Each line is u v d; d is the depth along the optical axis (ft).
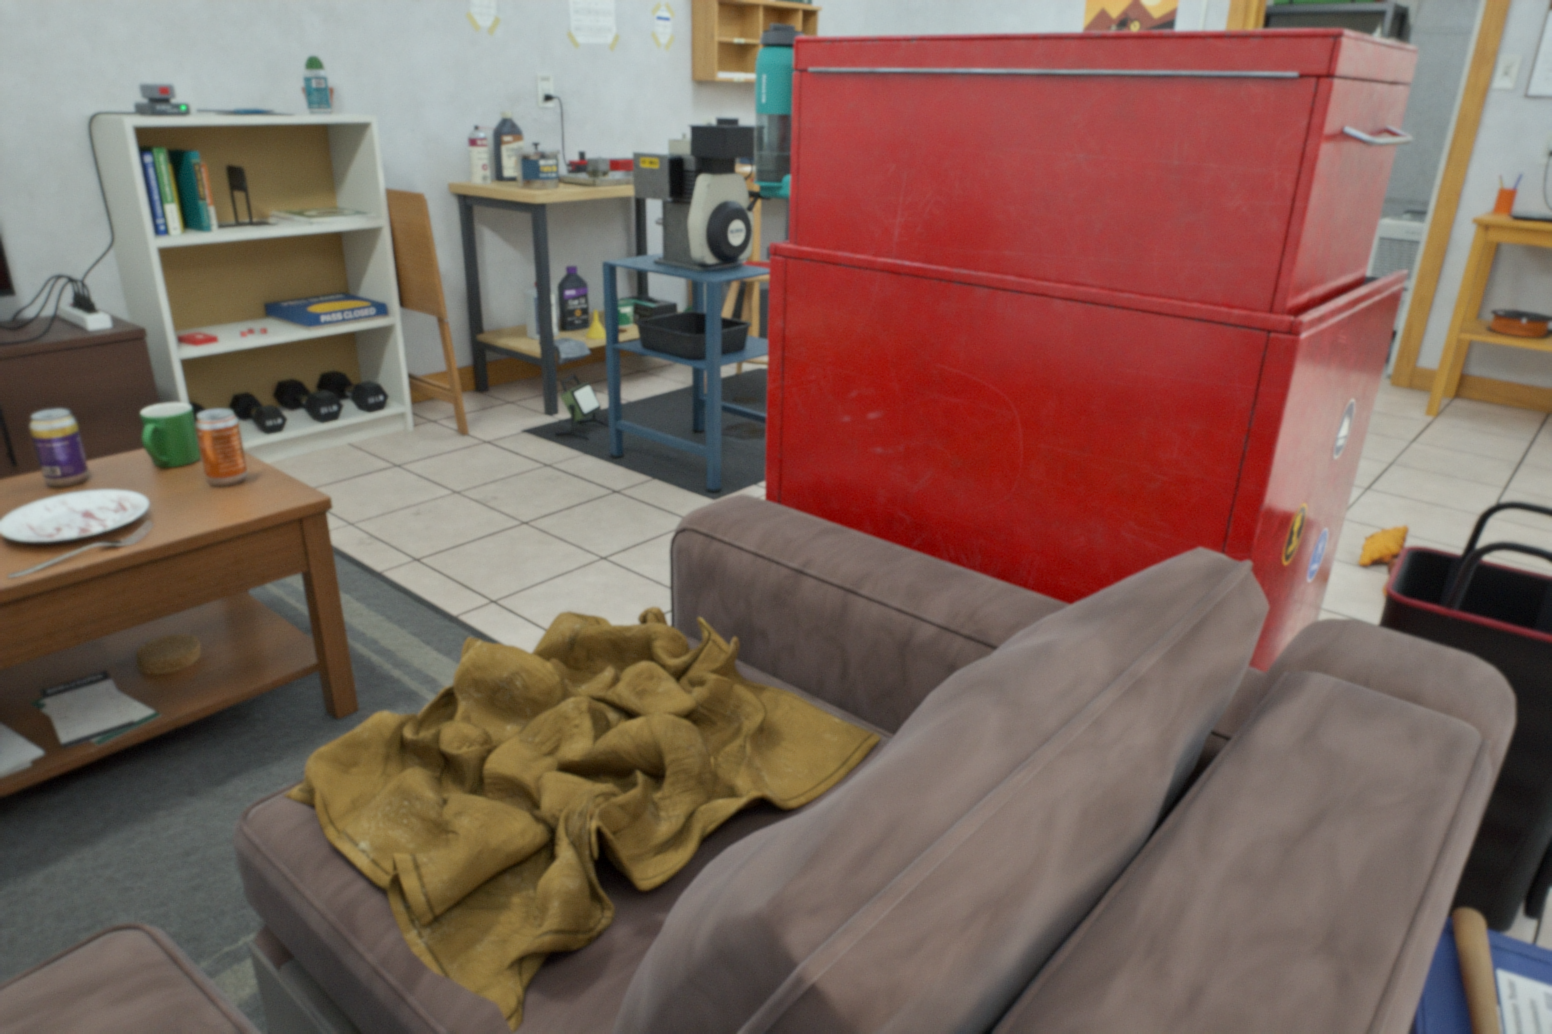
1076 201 3.594
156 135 9.311
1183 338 3.444
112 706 5.448
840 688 3.988
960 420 4.125
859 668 3.891
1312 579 4.451
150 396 8.690
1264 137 3.143
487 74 11.678
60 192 8.918
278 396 10.684
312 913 2.933
